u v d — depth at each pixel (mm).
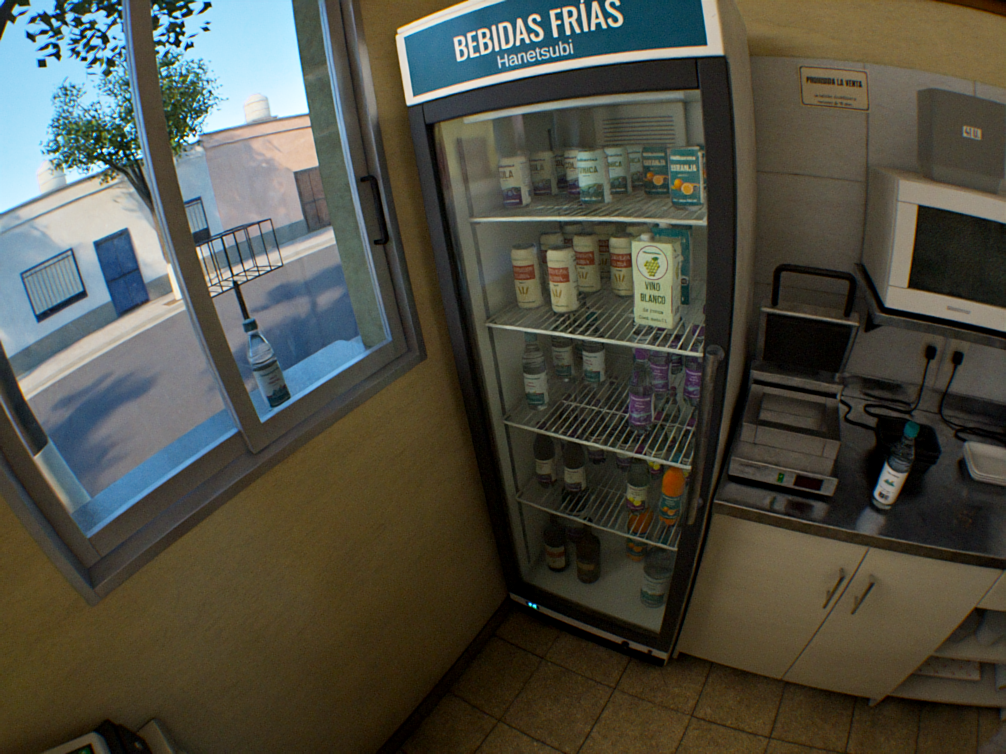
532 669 1445
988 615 721
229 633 691
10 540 349
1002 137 444
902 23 600
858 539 746
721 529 980
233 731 678
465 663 1459
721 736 1060
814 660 982
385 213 904
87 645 438
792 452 919
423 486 1148
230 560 697
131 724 477
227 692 676
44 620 378
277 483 779
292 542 819
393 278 985
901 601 740
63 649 397
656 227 971
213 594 665
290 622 822
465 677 1442
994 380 818
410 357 1043
